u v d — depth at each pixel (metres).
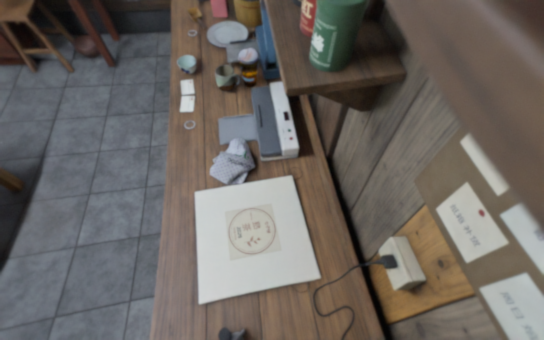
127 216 1.913
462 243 0.503
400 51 0.608
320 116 1.221
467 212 0.481
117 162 2.138
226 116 1.289
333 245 0.971
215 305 0.885
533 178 0.061
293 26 0.677
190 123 1.270
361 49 0.627
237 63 1.478
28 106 2.432
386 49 0.624
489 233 0.449
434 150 0.536
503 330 0.462
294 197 1.053
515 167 0.064
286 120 1.173
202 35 1.599
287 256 0.942
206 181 1.112
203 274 0.919
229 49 1.463
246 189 1.075
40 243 1.843
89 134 2.280
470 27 0.072
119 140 2.247
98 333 1.586
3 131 2.299
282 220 1.007
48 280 1.730
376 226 0.810
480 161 0.444
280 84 1.284
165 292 0.908
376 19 0.678
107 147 2.213
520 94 0.062
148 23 2.883
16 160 2.162
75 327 1.606
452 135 0.492
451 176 0.502
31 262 1.786
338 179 1.081
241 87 1.386
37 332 1.606
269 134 1.156
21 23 2.616
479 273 0.481
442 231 0.544
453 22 0.076
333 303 0.883
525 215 0.395
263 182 1.089
